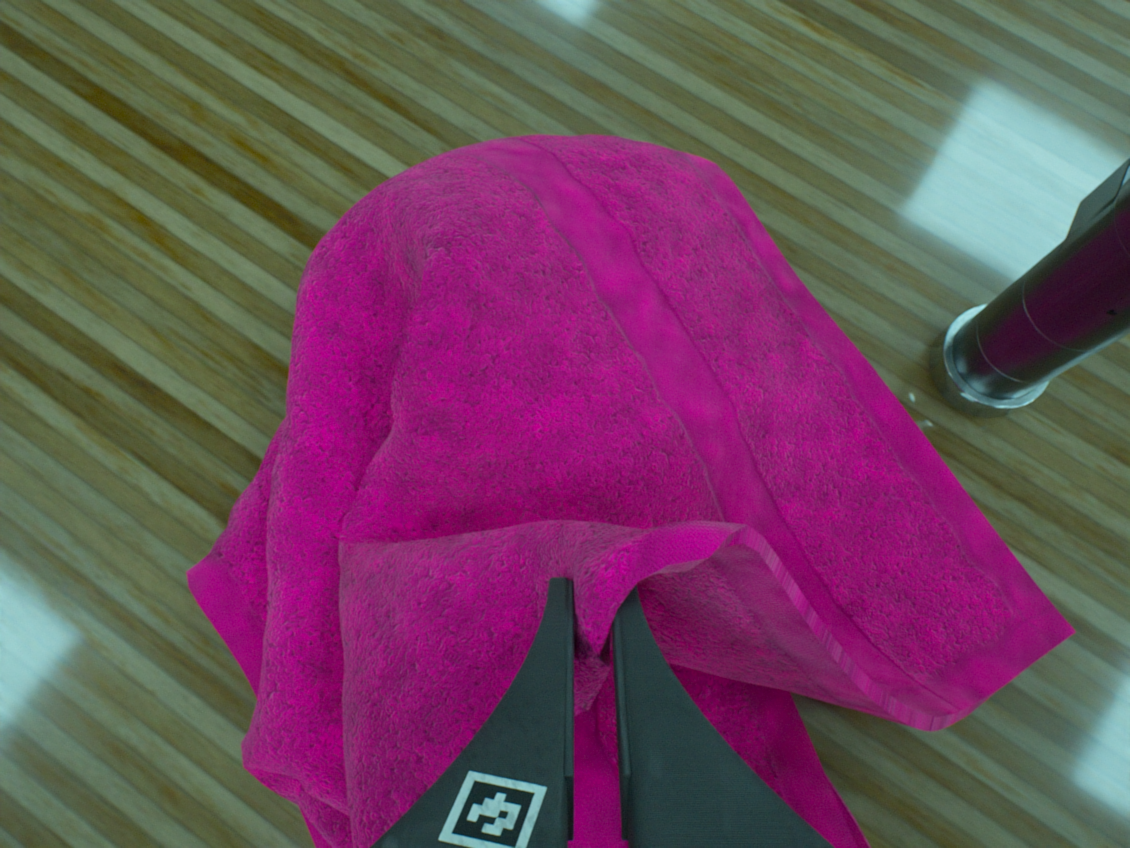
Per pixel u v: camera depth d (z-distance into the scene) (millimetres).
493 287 222
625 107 298
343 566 227
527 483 231
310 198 288
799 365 264
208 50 303
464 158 245
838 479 259
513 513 235
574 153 255
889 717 202
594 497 229
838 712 248
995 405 255
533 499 233
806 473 257
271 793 242
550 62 302
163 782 242
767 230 286
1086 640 253
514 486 232
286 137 294
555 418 228
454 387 221
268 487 250
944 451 267
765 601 177
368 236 239
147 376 272
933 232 286
